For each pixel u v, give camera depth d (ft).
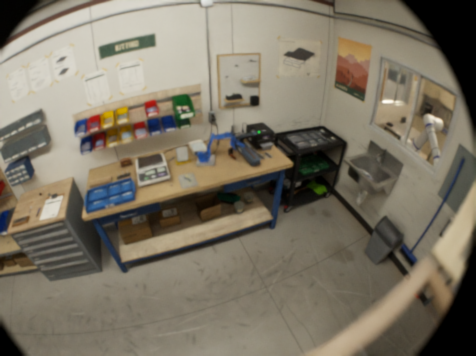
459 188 3.725
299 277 6.993
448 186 4.147
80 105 5.647
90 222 7.624
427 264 1.607
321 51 7.203
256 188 10.210
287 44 6.694
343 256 7.417
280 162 6.776
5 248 5.789
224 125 7.870
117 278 7.073
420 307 5.028
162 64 5.920
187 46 5.832
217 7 5.309
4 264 6.438
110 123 5.734
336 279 6.746
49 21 3.664
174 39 5.572
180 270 7.416
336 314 5.770
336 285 6.571
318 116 9.052
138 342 5.367
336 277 6.805
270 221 8.305
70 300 6.159
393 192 6.535
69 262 6.433
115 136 6.470
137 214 6.019
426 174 4.986
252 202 8.865
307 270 7.165
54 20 3.732
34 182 6.240
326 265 7.226
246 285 6.925
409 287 1.481
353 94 7.196
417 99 4.716
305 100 8.352
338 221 8.721
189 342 5.480
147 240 7.584
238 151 7.290
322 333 5.367
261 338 5.511
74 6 3.764
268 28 6.164
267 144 7.240
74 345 4.882
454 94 3.263
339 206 9.370
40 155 5.869
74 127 5.476
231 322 5.970
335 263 7.239
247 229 8.087
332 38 6.949
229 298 6.597
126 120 5.872
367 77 6.251
